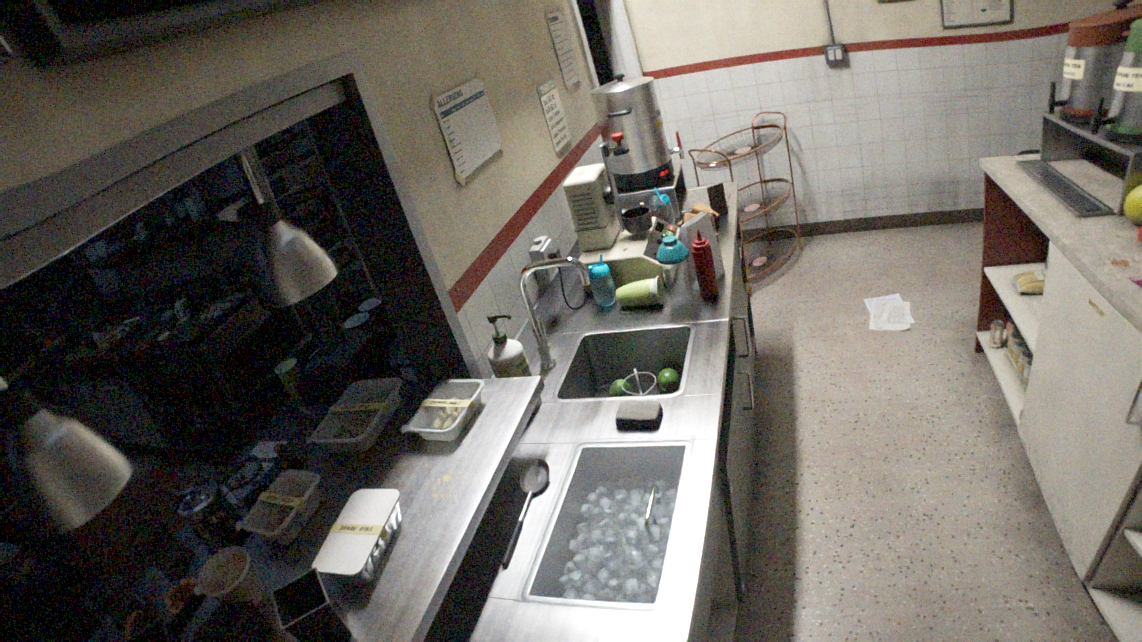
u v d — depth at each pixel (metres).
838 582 1.749
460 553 0.968
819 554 1.870
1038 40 2.700
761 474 2.270
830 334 2.902
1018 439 1.934
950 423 2.146
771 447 2.378
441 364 1.410
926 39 2.933
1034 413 1.661
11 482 0.519
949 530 1.744
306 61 0.939
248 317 3.051
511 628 0.963
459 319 1.381
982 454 1.952
